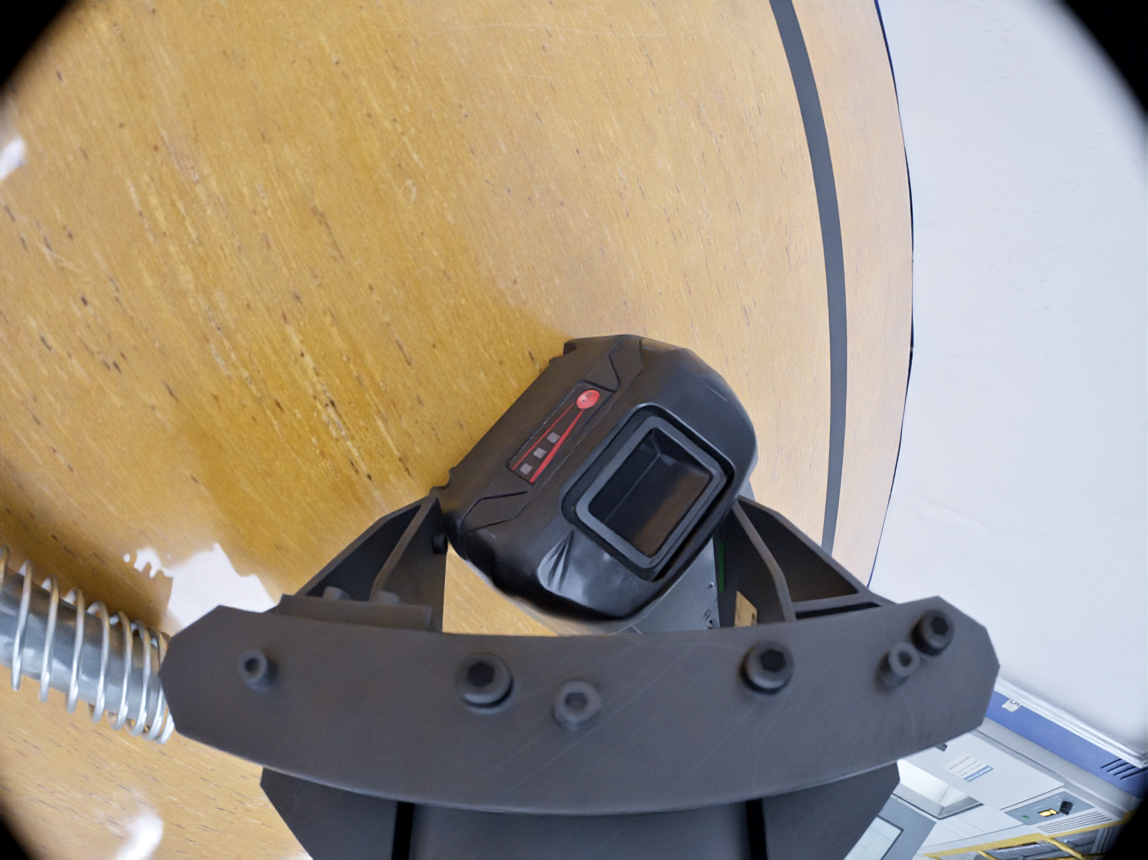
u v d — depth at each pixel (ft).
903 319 1.362
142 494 0.287
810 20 0.590
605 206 0.483
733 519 0.359
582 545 0.341
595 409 0.388
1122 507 0.930
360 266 0.355
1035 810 2.120
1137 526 0.881
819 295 0.863
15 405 0.187
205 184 0.247
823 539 1.408
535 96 0.384
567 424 0.394
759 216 0.658
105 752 0.278
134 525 0.287
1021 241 0.926
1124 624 1.026
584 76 0.403
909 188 1.403
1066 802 1.726
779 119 0.618
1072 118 0.527
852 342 1.059
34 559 0.218
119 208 0.207
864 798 0.188
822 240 0.811
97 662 0.216
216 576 0.350
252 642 0.169
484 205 0.402
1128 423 0.838
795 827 0.185
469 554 0.373
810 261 0.801
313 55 0.251
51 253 0.178
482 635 0.178
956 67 0.727
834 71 0.686
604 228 0.493
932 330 1.433
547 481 0.365
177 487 0.308
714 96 0.518
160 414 0.284
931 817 7.624
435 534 0.387
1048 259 0.870
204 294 0.280
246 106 0.240
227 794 0.398
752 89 0.557
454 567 0.522
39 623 0.178
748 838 0.189
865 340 1.125
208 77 0.207
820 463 1.144
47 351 0.200
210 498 0.331
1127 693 1.059
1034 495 1.344
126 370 0.254
